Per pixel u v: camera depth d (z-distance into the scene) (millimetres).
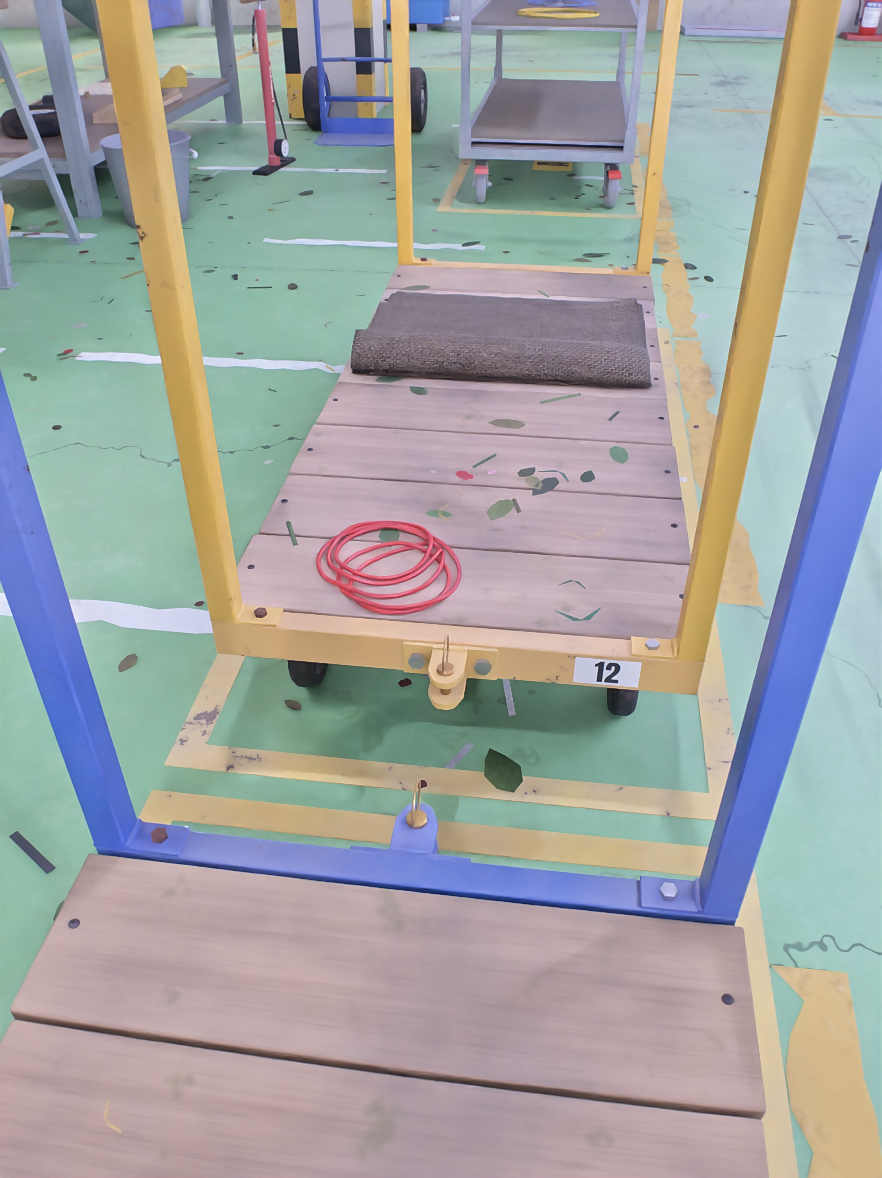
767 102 4769
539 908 751
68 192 3352
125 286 2533
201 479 931
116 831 780
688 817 1081
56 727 710
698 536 905
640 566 1127
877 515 1599
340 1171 594
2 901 993
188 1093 634
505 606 1066
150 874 778
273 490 1669
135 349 2183
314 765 1148
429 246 2791
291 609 1064
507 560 1138
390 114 4467
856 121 4394
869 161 3722
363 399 1491
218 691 1253
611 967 709
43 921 974
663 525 1198
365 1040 664
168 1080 641
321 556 1140
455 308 1793
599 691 1253
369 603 1056
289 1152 603
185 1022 675
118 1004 685
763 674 601
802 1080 838
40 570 625
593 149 3009
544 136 3038
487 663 1012
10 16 7894
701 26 7288
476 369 1528
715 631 1350
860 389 471
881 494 1654
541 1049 659
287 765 1148
